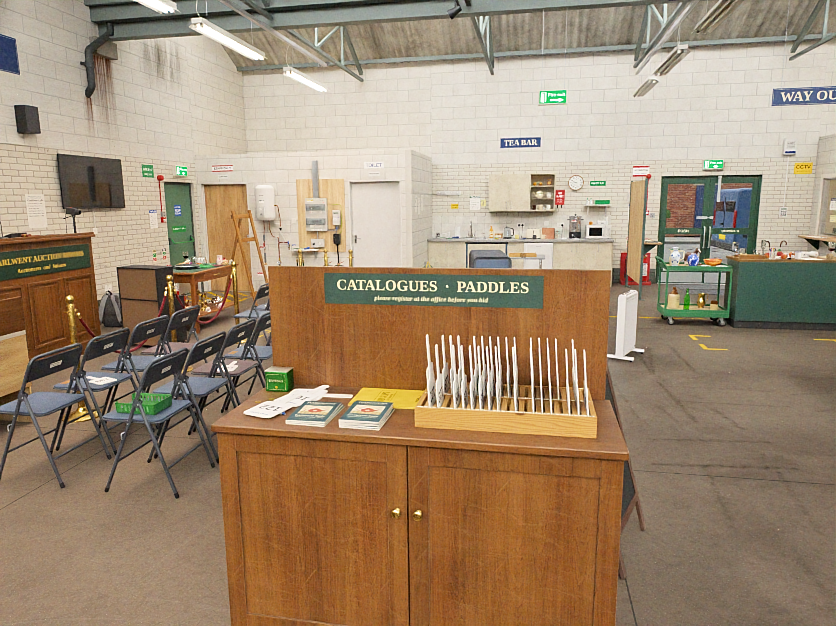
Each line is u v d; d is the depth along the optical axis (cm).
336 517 215.5
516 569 205.5
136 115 945.8
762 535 303.1
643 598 256.4
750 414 471.8
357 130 1254.6
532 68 1168.0
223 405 485.5
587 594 202.1
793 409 481.9
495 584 208.0
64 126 802.1
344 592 220.3
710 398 510.2
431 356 247.4
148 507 337.2
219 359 427.5
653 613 247.1
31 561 287.4
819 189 1087.9
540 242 1170.8
